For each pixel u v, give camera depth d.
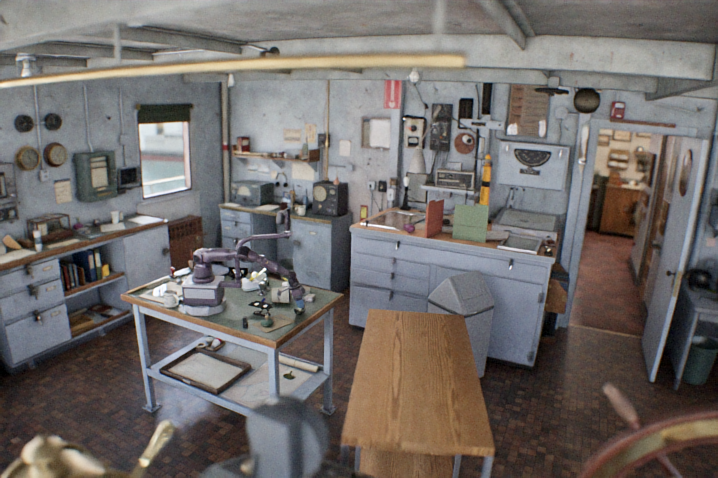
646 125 3.783
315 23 1.999
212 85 5.446
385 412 1.636
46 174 3.746
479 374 3.605
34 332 3.409
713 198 3.675
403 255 3.965
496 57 2.081
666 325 3.396
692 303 3.268
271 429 0.937
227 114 5.646
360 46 2.352
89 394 3.203
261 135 5.566
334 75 4.230
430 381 1.835
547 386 3.526
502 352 3.775
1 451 2.539
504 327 3.718
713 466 2.574
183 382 2.939
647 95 3.635
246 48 2.651
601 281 5.828
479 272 3.533
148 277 4.425
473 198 4.640
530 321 3.611
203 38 2.386
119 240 4.109
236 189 5.520
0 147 3.383
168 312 2.677
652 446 1.060
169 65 1.064
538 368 3.786
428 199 4.831
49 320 3.520
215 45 2.474
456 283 3.373
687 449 2.749
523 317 3.628
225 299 2.739
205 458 2.685
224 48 2.541
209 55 2.779
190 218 5.330
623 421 3.074
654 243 4.527
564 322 4.517
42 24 1.195
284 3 0.931
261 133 5.559
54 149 3.765
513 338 3.705
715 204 3.677
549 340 4.191
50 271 3.480
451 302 3.371
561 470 2.639
